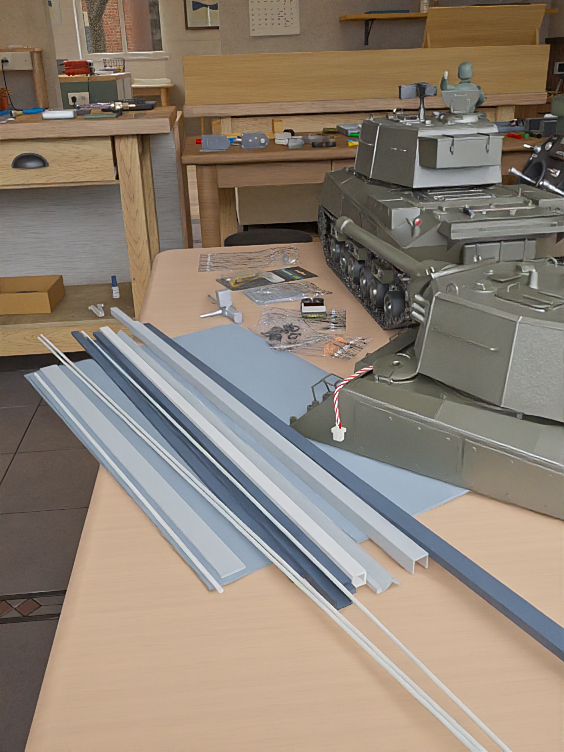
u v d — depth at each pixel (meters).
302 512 0.403
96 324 2.271
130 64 8.301
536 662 0.315
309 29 4.346
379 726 0.287
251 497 0.421
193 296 0.814
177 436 0.497
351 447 0.473
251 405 0.527
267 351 0.645
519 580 0.363
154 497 0.432
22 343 2.274
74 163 2.052
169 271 0.913
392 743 0.280
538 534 0.397
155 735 0.286
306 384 0.578
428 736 0.282
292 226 4.581
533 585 0.360
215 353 0.644
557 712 0.291
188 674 0.314
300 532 0.391
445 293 0.444
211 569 0.372
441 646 0.325
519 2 4.395
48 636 1.366
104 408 0.549
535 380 0.402
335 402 0.464
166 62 8.328
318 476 0.435
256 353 0.642
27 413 2.241
